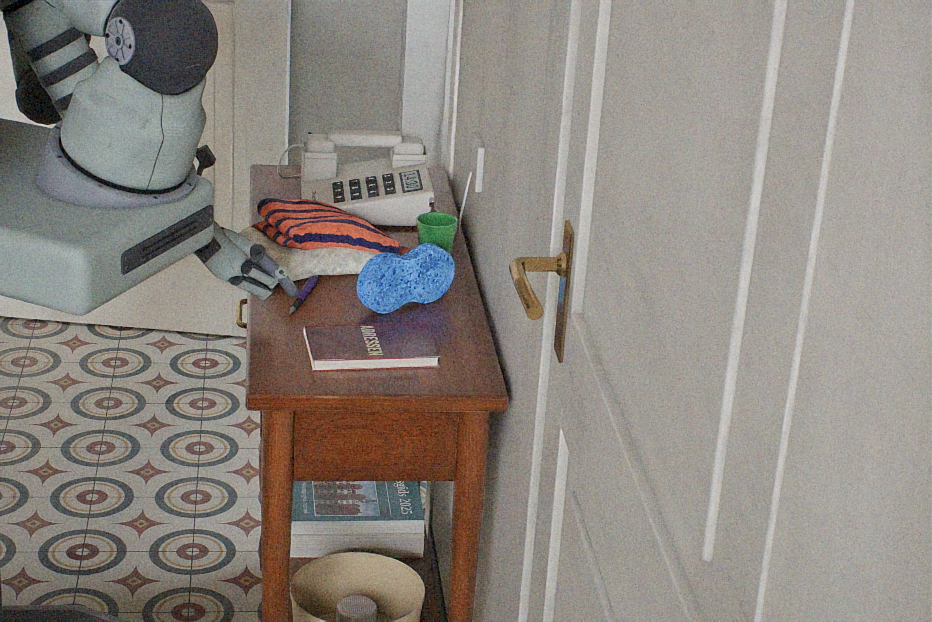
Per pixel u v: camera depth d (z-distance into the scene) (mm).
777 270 1159
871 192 967
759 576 1156
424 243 2525
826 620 1033
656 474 1551
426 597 2800
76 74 2236
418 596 2670
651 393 1543
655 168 1538
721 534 1289
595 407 1768
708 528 1352
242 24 3837
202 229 2048
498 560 2403
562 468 1990
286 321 2399
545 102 2060
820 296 1051
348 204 2716
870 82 970
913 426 901
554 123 1996
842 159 1015
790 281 1130
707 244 1358
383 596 2735
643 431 1605
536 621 2115
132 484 3502
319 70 4134
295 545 2875
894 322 929
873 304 961
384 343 2317
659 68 1528
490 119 2541
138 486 3497
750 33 1247
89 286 1864
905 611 909
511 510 2288
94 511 3400
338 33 4103
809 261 1063
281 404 2203
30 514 3376
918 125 899
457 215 2808
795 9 1127
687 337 1417
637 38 1618
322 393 2210
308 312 2431
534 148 2137
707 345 1355
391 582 2721
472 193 2741
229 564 3258
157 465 3577
